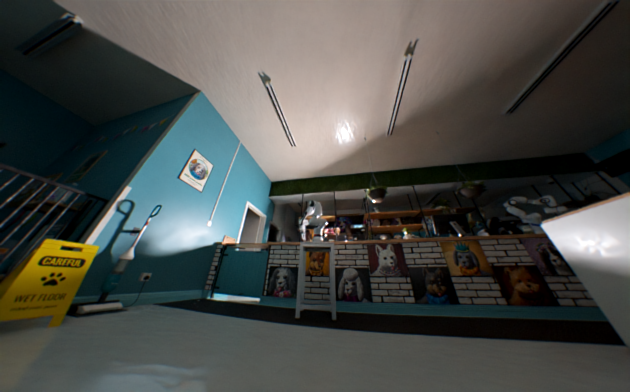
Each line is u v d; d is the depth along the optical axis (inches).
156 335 35.76
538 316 58.00
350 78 96.11
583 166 132.74
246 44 81.89
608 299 28.18
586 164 131.90
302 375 24.64
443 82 94.50
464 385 22.16
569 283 61.00
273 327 48.22
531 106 103.41
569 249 33.59
